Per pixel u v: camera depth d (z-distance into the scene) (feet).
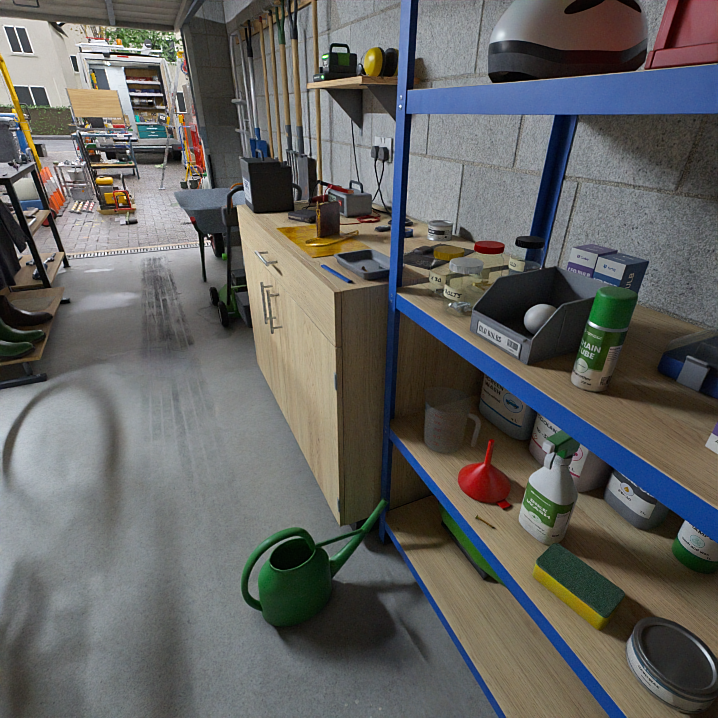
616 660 2.355
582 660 2.351
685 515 1.662
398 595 4.360
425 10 4.674
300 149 8.438
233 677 3.750
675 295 2.947
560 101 1.784
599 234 3.350
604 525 3.098
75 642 4.008
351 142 6.862
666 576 2.773
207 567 4.626
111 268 13.264
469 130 4.405
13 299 9.933
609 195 3.220
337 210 4.843
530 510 2.950
